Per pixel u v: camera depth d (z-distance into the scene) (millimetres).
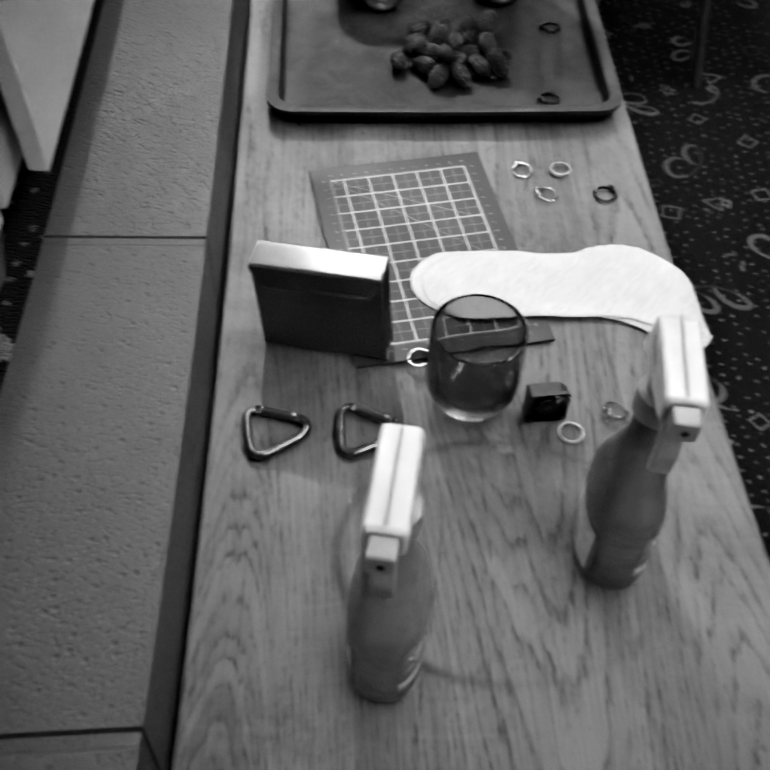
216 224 876
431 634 691
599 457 679
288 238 947
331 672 672
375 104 1082
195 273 785
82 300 763
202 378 780
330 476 773
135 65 963
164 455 672
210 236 836
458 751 641
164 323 750
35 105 711
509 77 1120
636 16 2869
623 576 697
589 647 689
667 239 2273
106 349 732
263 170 1011
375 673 622
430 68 1105
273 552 729
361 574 586
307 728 648
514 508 759
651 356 596
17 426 685
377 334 817
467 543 738
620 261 930
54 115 755
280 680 667
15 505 645
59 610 599
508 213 979
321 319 817
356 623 596
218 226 889
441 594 711
